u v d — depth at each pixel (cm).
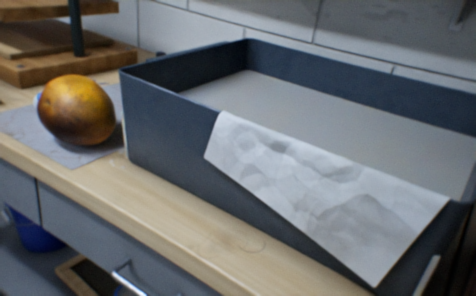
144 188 65.5
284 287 50.7
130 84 63.2
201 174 61.8
